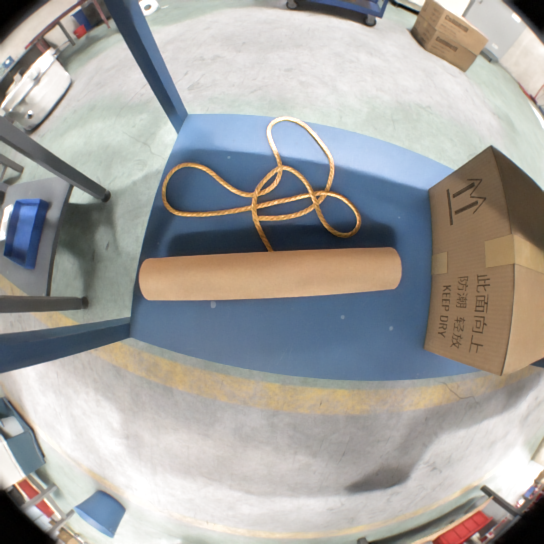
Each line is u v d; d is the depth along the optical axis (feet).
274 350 1.380
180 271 1.166
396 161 1.551
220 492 1.696
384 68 2.441
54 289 1.977
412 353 1.374
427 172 1.548
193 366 1.918
